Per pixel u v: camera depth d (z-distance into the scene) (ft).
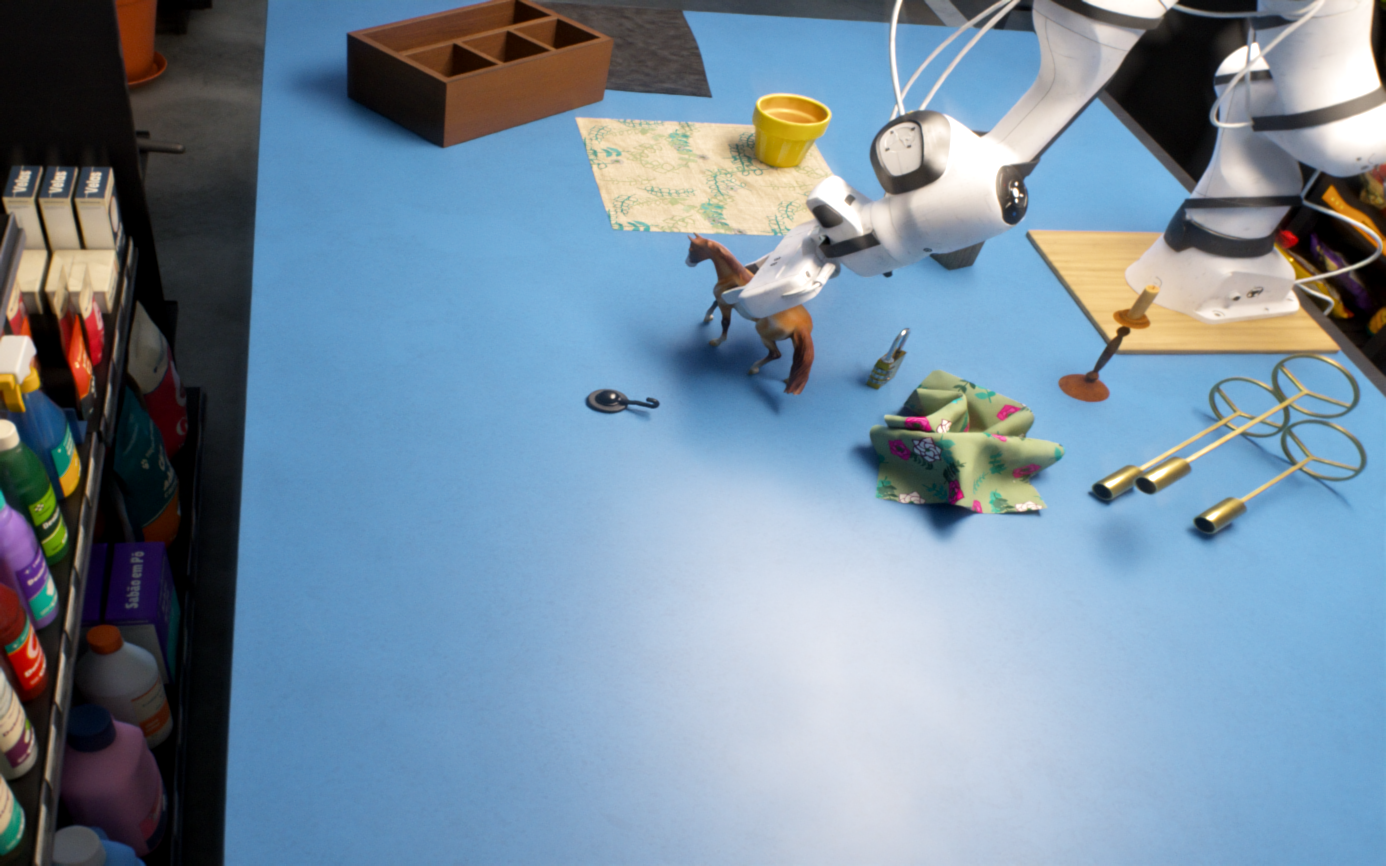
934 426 4.361
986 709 3.768
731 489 4.342
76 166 5.801
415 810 3.257
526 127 6.085
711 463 4.430
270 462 4.134
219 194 9.249
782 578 4.055
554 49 5.942
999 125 4.510
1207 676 3.992
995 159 4.157
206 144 9.748
